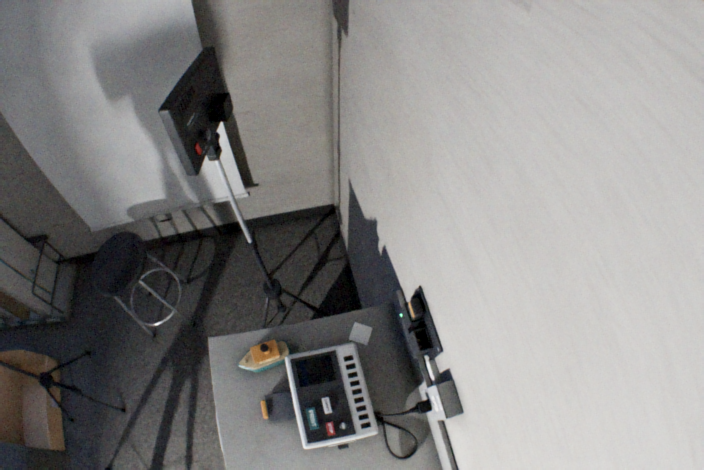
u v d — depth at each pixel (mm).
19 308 1346
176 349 1555
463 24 320
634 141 158
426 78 456
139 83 948
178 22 823
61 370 1350
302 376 673
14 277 1194
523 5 219
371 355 802
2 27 462
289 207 1943
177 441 1274
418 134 538
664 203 142
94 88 874
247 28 995
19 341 1372
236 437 661
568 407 251
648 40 119
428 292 635
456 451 582
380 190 864
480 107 340
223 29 967
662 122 131
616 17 136
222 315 1691
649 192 154
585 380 229
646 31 118
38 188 1162
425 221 587
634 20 123
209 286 1781
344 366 693
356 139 1038
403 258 768
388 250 897
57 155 1013
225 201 1745
